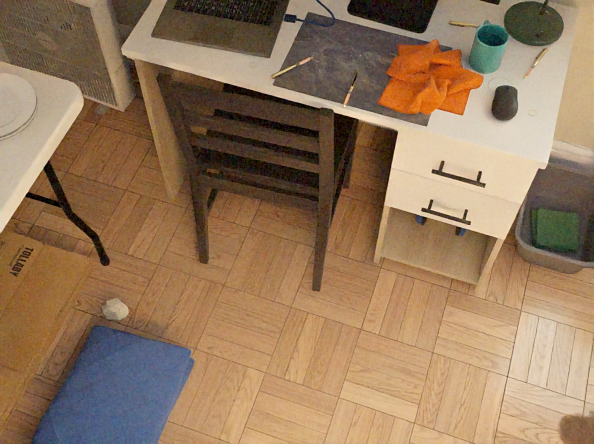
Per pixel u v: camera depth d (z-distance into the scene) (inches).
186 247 97.30
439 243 94.89
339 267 95.95
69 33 98.53
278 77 73.96
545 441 84.39
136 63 79.15
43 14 97.63
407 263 93.81
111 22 96.95
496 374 88.53
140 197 101.38
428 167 75.80
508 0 80.35
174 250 97.04
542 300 93.75
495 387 87.68
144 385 82.70
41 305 89.91
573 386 87.85
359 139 107.05
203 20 77.55
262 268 95.76
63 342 90.14
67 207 85.98
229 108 67.99
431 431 84.85
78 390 82.74
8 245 94.24
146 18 78.34
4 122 69.52
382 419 85.53
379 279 95.09
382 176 103.64
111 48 99.21
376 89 73.25
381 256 94.55
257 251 97.08
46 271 92.35
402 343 90.49
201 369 88.49
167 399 82.16
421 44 76.56
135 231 98.51
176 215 99.90
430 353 89.84
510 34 77.18
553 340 90.90
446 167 74.85
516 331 91.48
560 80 74.28
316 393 87.07
